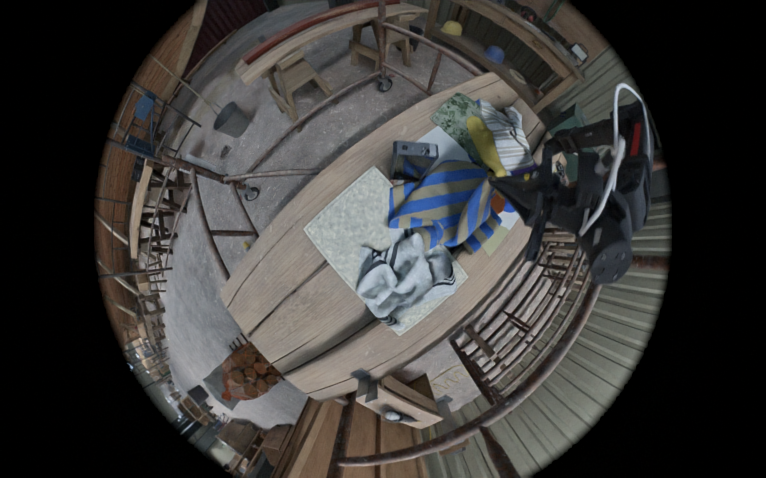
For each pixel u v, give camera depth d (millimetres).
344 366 318
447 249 334
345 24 409
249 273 330
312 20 370
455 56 401
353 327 325
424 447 106
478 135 336
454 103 349
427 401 586
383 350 321
